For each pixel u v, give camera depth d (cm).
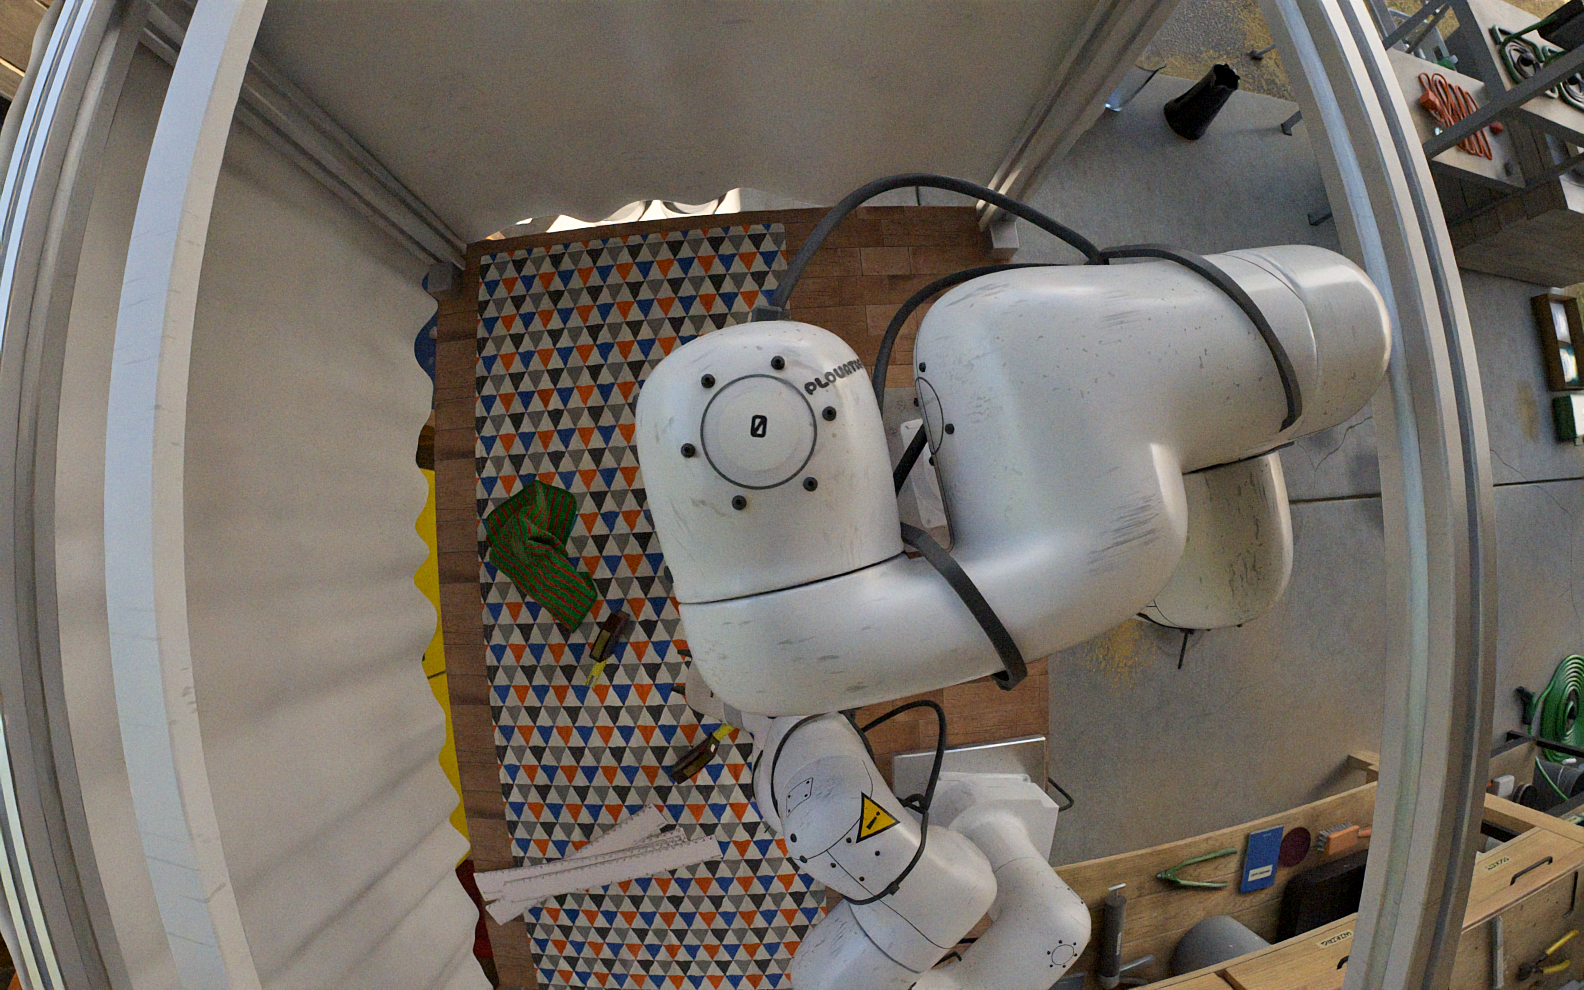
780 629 16.4
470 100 51.7
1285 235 165.0
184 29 27.7
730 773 73.2
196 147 18.0
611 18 44.2
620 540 74.9
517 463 75.4
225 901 17.2
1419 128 116.1
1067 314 16.9
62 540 27.0
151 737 16.6
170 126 18.1
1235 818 154.4
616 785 73.1
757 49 50.5
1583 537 159.0
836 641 16.3
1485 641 18.4
